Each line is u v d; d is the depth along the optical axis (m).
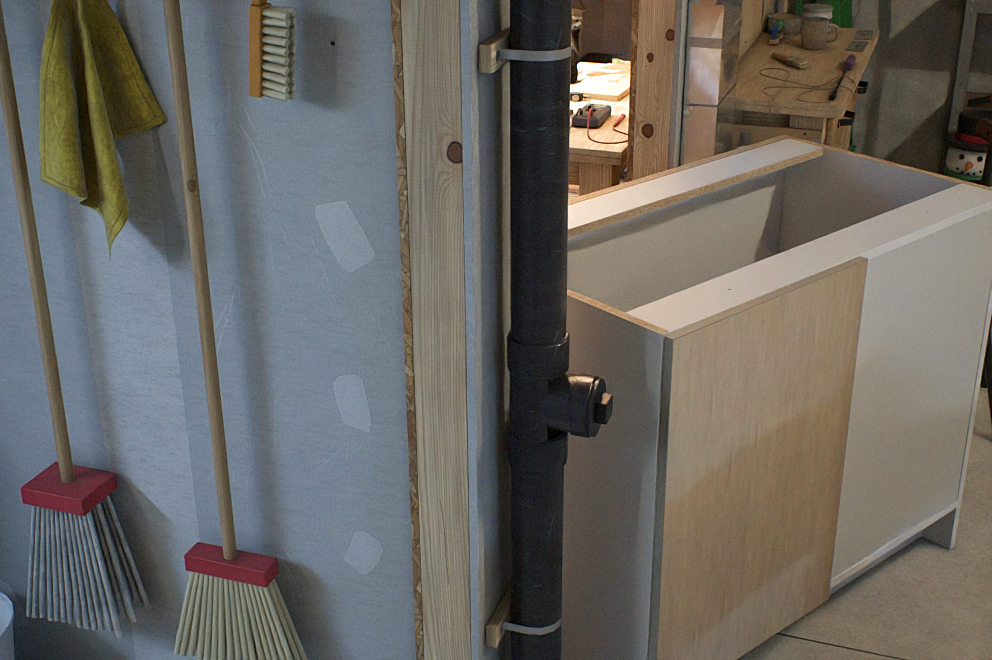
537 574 2.263
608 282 2.906
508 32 1.948
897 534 2.954
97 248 2.283
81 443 2.478
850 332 2.507
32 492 2.404
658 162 3.298
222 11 2.022
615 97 3.785
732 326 2.249
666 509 2.288
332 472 2.303
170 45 1.996
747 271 2.412
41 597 2.508
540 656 2.335
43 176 2.117
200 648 2.467
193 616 2.449
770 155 3.053
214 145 2.121
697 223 3.048
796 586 2.674
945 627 2.882
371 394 2.210
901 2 4.889
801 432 2.503
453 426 2.118
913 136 5.062
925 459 2.930
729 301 2.288
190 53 2.070
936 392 2.866
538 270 2.034
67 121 2.061
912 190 2.956
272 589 2.379
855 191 3.071
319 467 2.309
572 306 2.317
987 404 3.815
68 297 2.349
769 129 3.546
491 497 2.229
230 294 2.227
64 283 2.339
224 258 2.202
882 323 2.625
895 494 2.888
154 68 2.103
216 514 2.434
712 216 3.077
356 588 2.390
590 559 2.480
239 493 2.395
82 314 2.354
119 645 2.661
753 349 2.312
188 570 2.399
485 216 2.009
